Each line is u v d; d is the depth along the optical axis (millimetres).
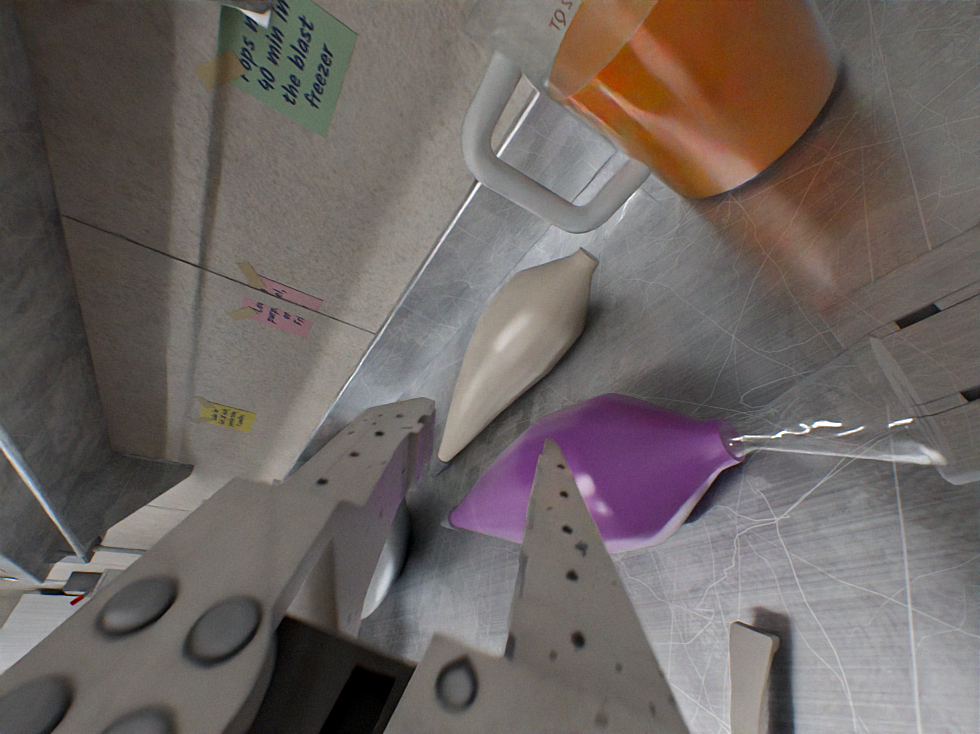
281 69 350
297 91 363
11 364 474
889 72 197
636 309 291
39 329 500
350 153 409
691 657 184
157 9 317
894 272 158
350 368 706
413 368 666
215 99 368
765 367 200
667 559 209
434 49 341
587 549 67
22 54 334
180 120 382
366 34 332
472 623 329
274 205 454
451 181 434
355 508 62
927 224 164
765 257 219
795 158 224
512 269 502
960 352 135
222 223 471
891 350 151
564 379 335
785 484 175
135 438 908
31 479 498
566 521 73
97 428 808
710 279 245
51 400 594
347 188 439
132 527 1479
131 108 373
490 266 496
